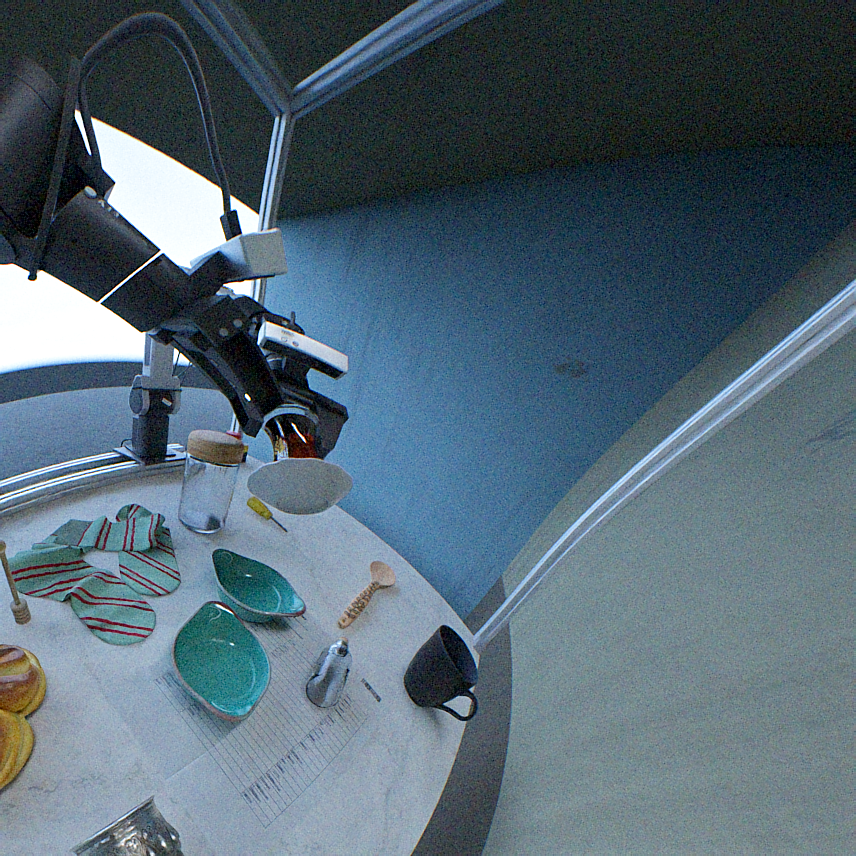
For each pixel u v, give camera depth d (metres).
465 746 0.542
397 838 0.207
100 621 0.337
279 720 0.280
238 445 0.316
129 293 0.073
